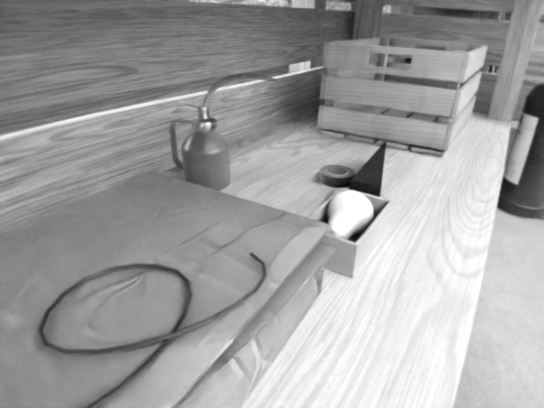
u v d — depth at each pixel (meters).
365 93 0.814
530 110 1.010
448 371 0.305
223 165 0.591
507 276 0.845
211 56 0.757
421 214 0.552
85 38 0.529
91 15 0.526
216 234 0.329
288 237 0.325
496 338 0.676
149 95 0.855
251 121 0.935
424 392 0.287
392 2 1.285
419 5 1.243
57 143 0.536
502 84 1.057
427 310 0.371
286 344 0.327
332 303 0.375
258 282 0.261
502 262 0.895
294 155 0.772
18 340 0.218
